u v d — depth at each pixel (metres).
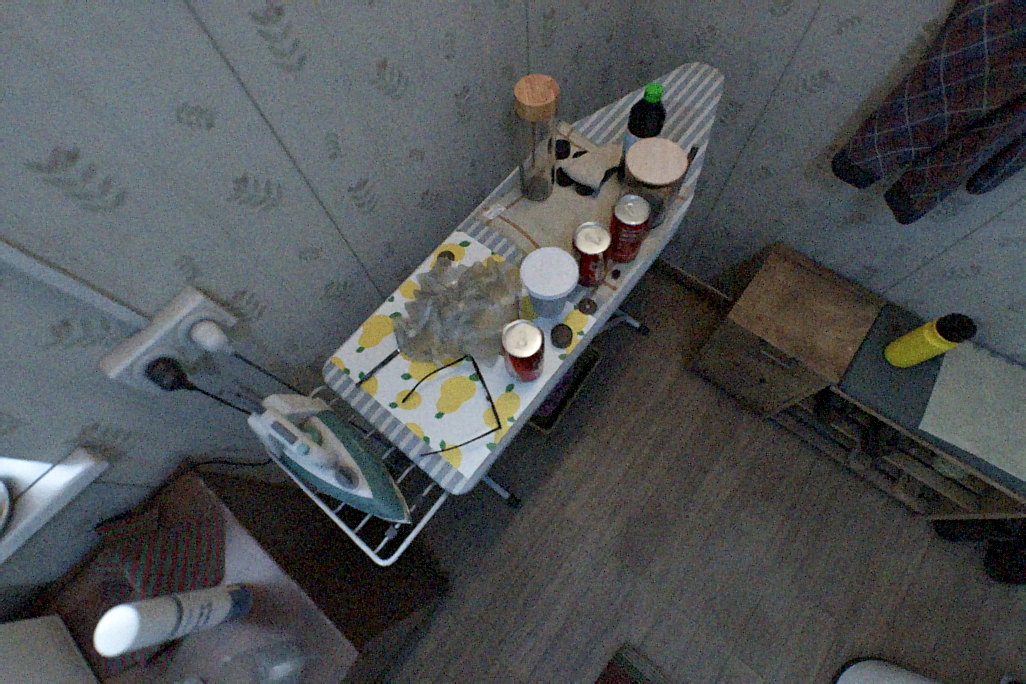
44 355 0.517
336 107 0.628
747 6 0.949
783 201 1.234
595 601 1.400
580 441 1.588
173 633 0.536
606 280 0.839
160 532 0.703
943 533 1.388
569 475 1.547
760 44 0.985
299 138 0.610
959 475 1.232
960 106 0.788
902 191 0.930
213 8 0.457
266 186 0.612
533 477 1.552
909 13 0.807
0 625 0.605
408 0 0.621
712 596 1.386
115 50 0.419
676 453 1.553
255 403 0.640
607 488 1.524
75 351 0.541
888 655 1.307
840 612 1.351
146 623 0.498
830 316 1.229
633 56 1.196
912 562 1.389
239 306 0.691
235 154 0.555
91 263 0.500
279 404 0.663
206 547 0.704
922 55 0.836
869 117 0.902
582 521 1.490
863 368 1.166
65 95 0.410
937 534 1.414
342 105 0.633
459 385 0.778
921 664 1.295
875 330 1.204
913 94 0.814
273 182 0.617
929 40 0.816
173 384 0.588
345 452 0.689
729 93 1.107
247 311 0.709
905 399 1.130
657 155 0.771
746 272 1.527
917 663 1.297
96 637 0.487
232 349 0.646
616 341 1.720
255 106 0.541
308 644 0.647
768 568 1.405
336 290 0.850
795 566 1.402
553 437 1.599
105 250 0.504
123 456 0.681
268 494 0.956
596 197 0.912
